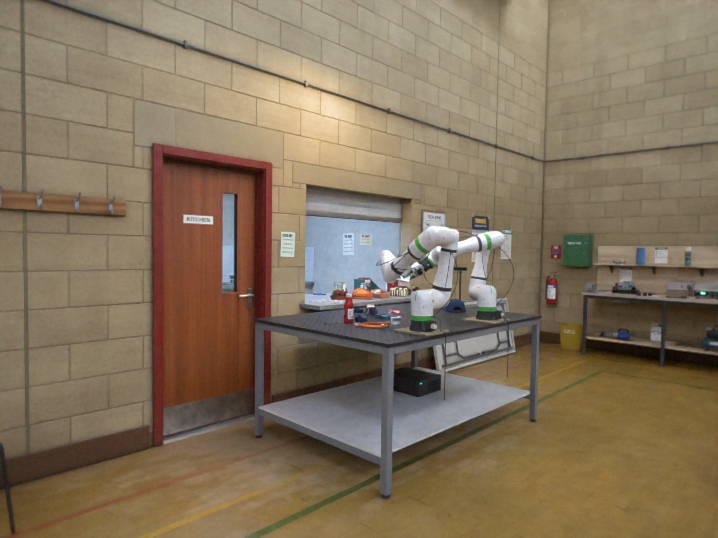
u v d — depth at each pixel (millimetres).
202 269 3777
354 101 4737
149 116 3353
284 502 2722
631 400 4728
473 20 6165
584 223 7361
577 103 7398
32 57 2861
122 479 2962
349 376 4830
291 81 4194
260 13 3948
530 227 7522
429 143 5616
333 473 3085
